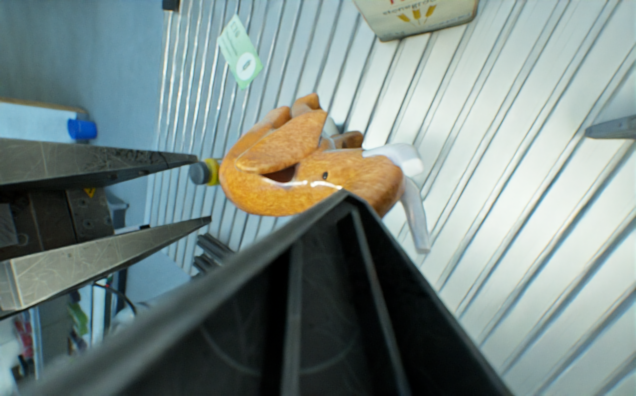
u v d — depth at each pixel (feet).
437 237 1.151
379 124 1.219
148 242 0.470
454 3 0.843
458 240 1.106
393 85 1.161
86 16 7.834
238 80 1.661
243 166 0.359
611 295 0.877
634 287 0.872
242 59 1.619
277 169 0.369
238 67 1.646
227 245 1.979
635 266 0.838
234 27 1.618
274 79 1.510
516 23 0.913
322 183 0.353
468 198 1.064
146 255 0.579
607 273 0.875
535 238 0.966
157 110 2.217
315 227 0.195
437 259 1.162
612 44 0.801
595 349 0.918
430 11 0.880
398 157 0.281
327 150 0.401
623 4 0.778
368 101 1.232
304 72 1.396
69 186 0.517
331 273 0.174
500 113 1.000
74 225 0.546
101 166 0.446
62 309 9.516
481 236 1.058
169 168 0.545
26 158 0.403
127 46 6.800
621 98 0.806
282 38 1.442
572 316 0.939
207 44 1.784
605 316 0.919
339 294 0.166
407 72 1.123
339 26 1.258
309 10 1.331
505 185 0.998
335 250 0.192
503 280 1.038
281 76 1.485
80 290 9.045
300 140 0.396
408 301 0.167
